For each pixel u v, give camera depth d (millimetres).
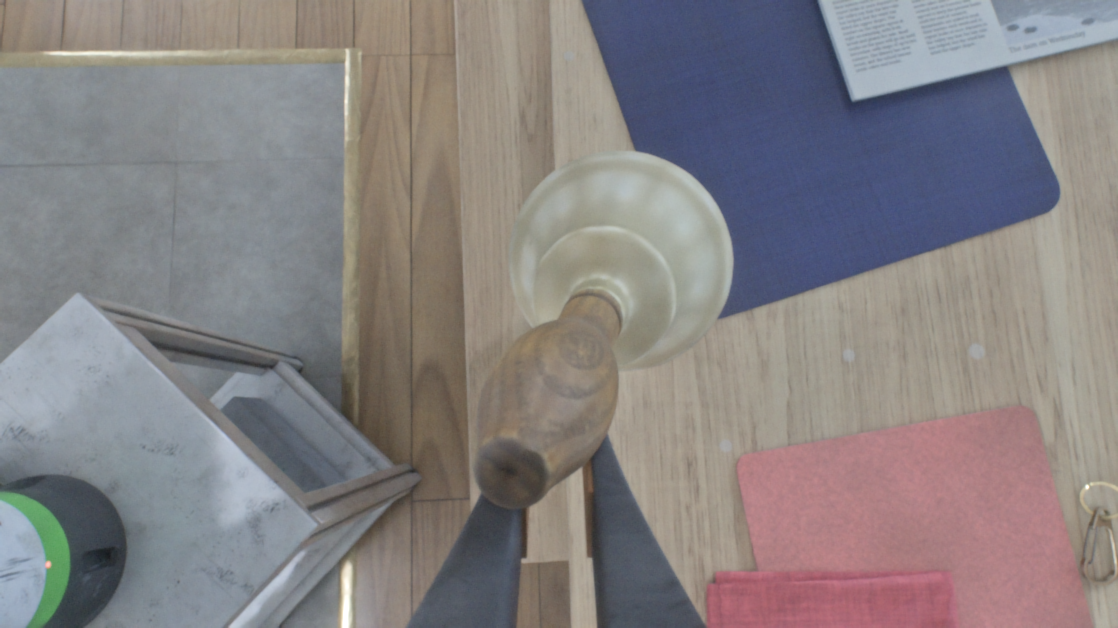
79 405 695
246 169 1372
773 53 622
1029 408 581
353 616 1248
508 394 118
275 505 686
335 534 1127
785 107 614
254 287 1336
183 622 666
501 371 125
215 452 692
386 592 1258
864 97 610
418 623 98
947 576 549
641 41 619
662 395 572
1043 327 593
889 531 559
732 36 623
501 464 108
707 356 579
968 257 600
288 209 1363
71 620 636
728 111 612
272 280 1339
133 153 1369
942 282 596
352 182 1373
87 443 689
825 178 605
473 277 897
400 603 1256
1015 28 628
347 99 1400
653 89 613
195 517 682
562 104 609
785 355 581
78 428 691
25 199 1347
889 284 594
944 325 590
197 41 1411
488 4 958
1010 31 627
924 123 617
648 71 615
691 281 231
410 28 1434
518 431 108
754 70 619
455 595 103
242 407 1055
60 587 600
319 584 1256
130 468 687
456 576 107
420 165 1386
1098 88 630
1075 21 631
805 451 566
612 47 617
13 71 1387
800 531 556
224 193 1363
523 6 959
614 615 100
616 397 137
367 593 1256
